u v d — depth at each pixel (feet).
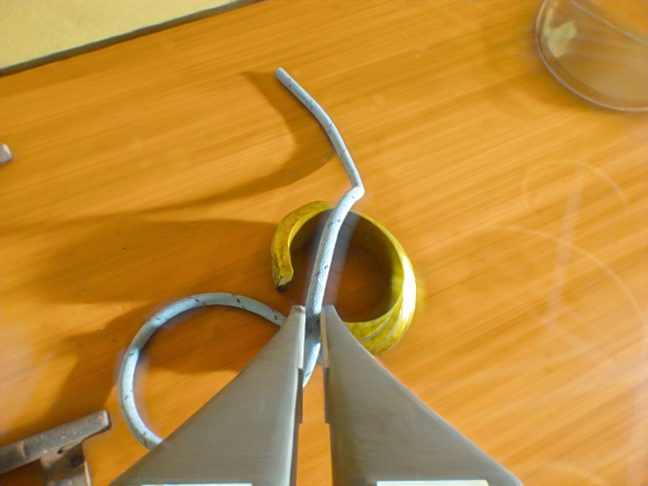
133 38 1.092
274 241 0.789
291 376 0.422
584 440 0.758
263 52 1.034
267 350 0.481
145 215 0.872
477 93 1.018
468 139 0.971
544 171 0.950
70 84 0.976
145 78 0.991
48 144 0.919
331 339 0.510
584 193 0.935
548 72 1.050
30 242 0.841
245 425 0.341
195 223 0.870
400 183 0.924
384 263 0.835
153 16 1.068
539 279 0.861
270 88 0.997
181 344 0.785
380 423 0.342
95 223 0.861
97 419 0.708
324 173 0.924
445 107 1.000
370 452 0.308
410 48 1.058
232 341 0.791
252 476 0.284
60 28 1.001
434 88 1.018
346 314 0.818
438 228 0.890
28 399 0.742
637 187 0.946
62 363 0.765
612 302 0.850
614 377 0.799
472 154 0.958
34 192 0.879
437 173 0.937
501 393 0.780
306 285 0.835
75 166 0.904
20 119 0.938
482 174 0.941
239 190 0.901
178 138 0.939
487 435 0.754
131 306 0.806
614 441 0.760
